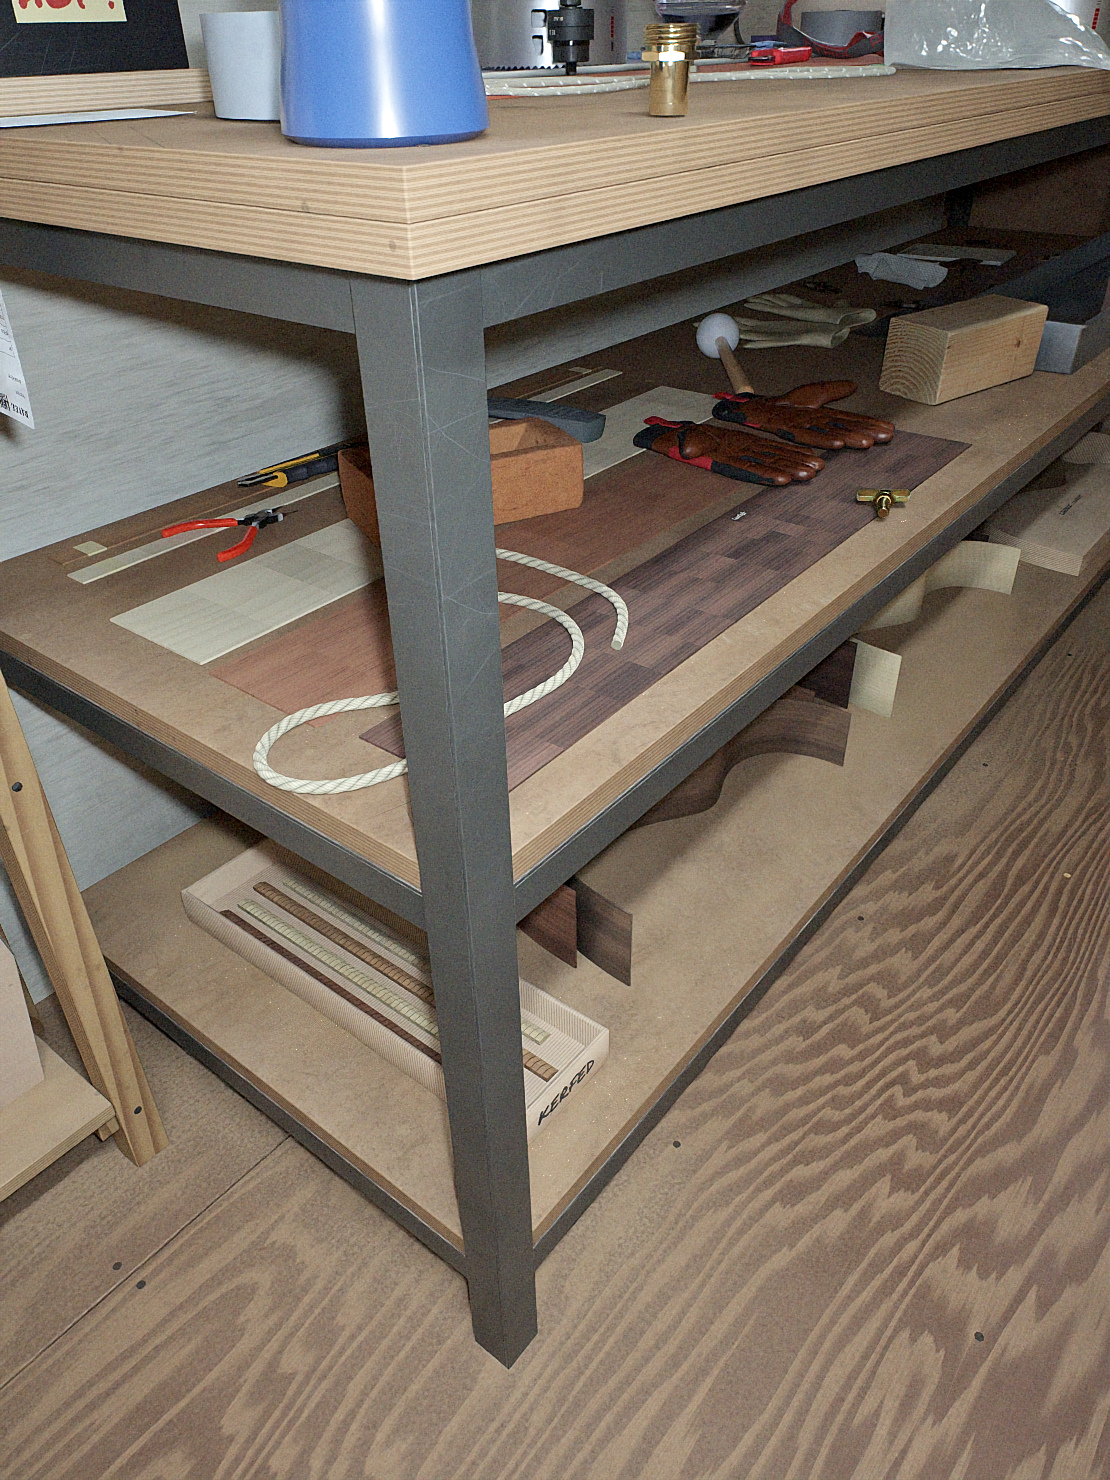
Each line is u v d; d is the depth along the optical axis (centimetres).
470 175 38.2
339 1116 91.7
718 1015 100.3
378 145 41.1
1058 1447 82.0
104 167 45.9
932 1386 85.8
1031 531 183.5
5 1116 97.0
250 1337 90.0
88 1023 92.5
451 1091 70.8
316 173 38.3
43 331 97.2
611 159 43.8
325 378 123.9
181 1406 85.6
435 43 40.1
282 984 104.0
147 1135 102.9
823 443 115.9
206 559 96.7
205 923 109.6
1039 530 183.8
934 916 130.5
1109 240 193.6
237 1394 86.3
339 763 69.5
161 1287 93.7
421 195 36.7
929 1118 106.6
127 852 124.4
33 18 60.8
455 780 54.2
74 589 92.0
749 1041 115.1
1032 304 135.8
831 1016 117.8
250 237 41.9
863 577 91.5
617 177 44.5
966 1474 80.6
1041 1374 86.4
